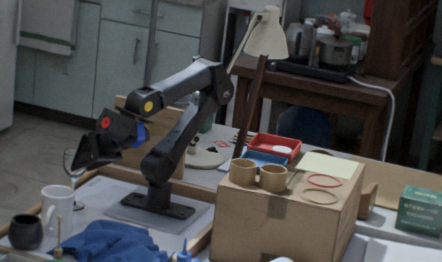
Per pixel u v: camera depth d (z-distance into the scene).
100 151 2.703
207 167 3.156
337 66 4.482
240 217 2.566
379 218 2.953
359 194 2.812
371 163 3.351
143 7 5.396
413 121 5.540
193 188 2.956
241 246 2.586
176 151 2.779
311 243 2.532
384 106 4.652
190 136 2.805
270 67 2.725
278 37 3.211
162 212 2.792
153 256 2.513
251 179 2.572
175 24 5.359
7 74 5.406
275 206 2.532
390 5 4.541
